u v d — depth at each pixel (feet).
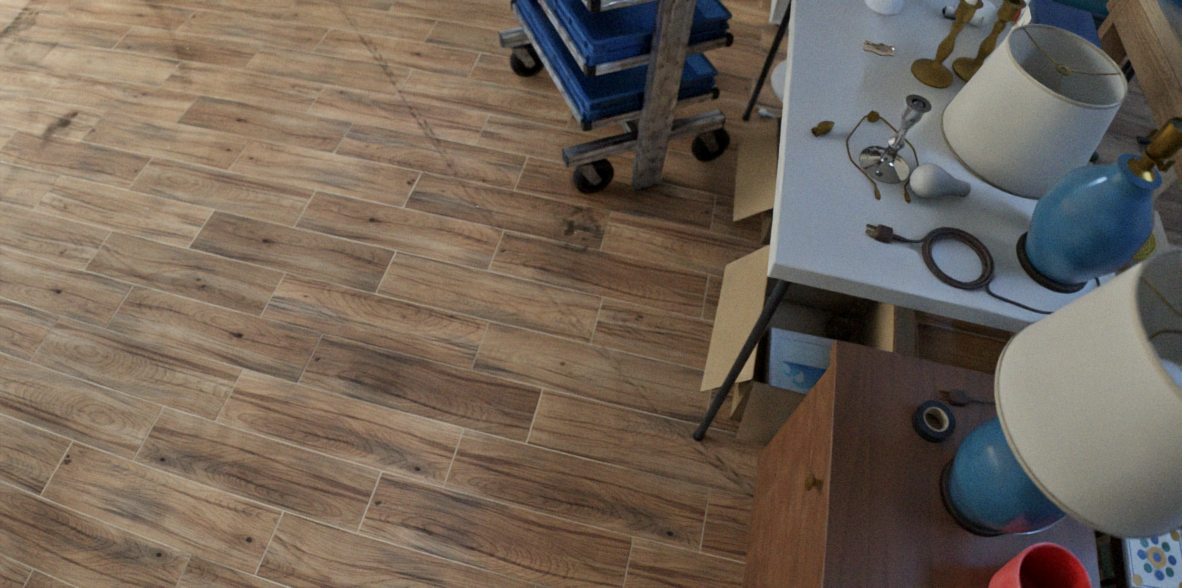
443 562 4.714
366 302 5.889
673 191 6.737
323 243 6.227
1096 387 1.899
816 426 3.694
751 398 4.845
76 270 5.959
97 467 4.950
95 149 6.825
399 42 7.914
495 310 5.894
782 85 7.603
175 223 6.301
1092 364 1.920
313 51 7.791
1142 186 2.687
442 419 5.318
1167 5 4.190
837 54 4.213
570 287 6.055
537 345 5.718
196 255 6.102
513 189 6.674
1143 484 1.852
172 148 6.854
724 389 4.672
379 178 6.696
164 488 4.895
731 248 6.367
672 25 5.090
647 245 6.348
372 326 5.759
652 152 6.269
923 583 2.814
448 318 5.832
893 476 3.087
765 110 7.385
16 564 4.495
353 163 6.799
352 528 4.815
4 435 5.038
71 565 4.529
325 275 6.031
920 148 3.763
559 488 5.048
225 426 5.199
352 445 5.166
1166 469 1.777
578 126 7.202
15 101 7.238
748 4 8.627
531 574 4.694
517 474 5.096
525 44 7.299
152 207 6.403
